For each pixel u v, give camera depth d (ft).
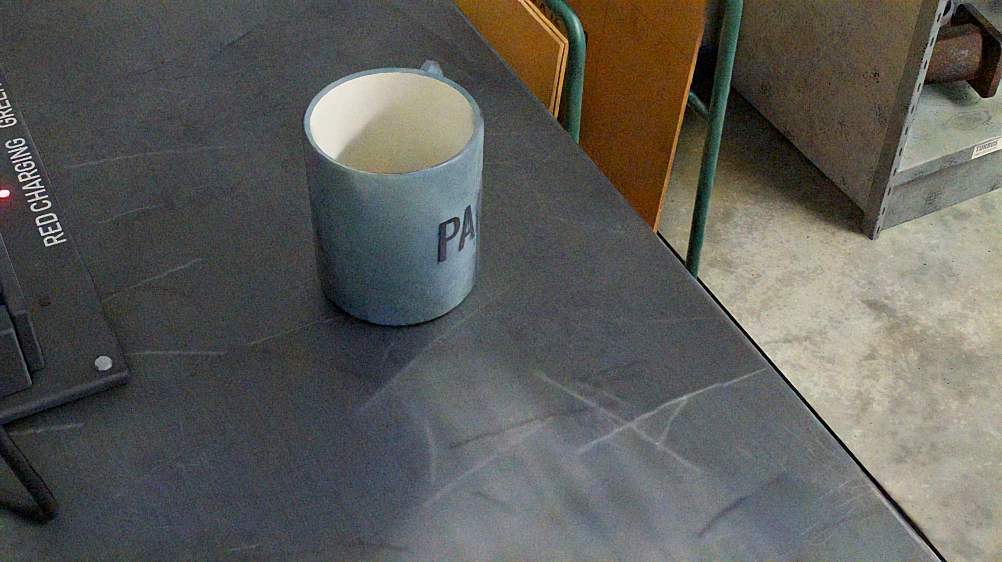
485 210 2.345
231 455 1.950
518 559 1.834
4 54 2.643
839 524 1.887
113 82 2.586
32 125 2.486
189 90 2.573
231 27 2.727
